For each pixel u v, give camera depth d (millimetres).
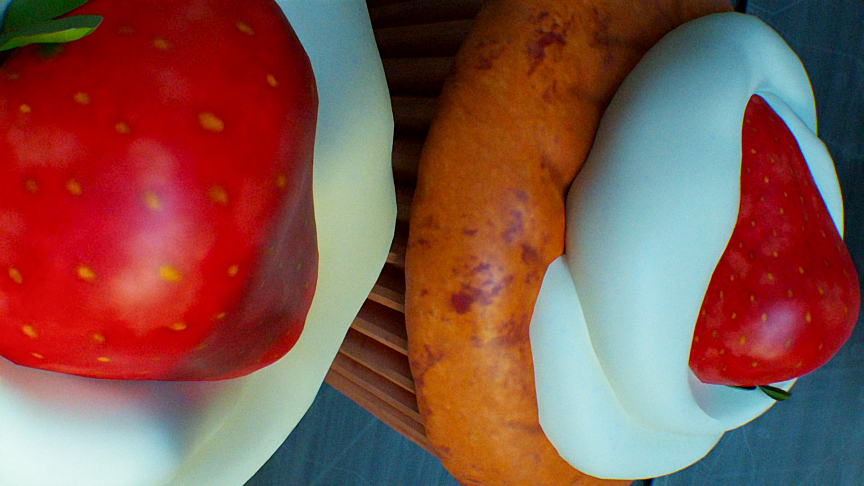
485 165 151
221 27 77
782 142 162
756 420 299
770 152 160
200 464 99
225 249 76
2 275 74
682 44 158
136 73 74
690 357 163
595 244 151
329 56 96
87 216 73
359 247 105
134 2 77
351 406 220
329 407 215
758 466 298
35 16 77
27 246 74
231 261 77
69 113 73
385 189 104
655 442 170
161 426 88
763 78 166
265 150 77
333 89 96
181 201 74
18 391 78
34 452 78
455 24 161
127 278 74
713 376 164
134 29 75
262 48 78
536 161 152
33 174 73
